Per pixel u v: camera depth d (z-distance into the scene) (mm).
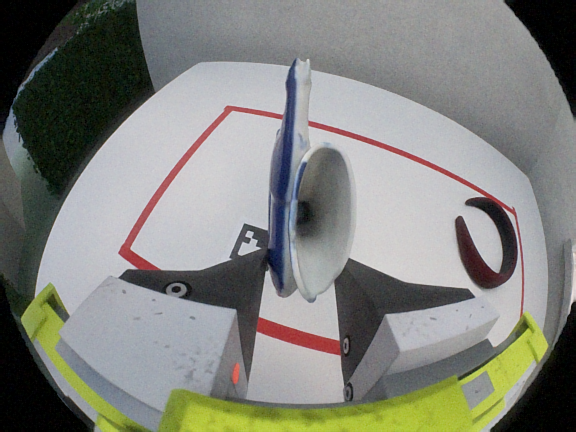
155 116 359
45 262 171
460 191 287
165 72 680
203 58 601
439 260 225
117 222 233
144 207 247
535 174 354
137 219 237
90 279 184
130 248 216
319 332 185
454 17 217
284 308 197
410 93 497
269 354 172
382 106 395
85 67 932
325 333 185
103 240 216
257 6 401
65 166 1236
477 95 372
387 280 63
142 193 259
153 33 497
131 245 218
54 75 512
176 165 286
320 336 183
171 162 289
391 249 232
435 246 235
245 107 363
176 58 612
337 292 85
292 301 201
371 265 222
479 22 166
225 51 565
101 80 1282
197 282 52
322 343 179
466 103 418
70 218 227
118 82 1555
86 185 264
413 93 492
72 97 977
